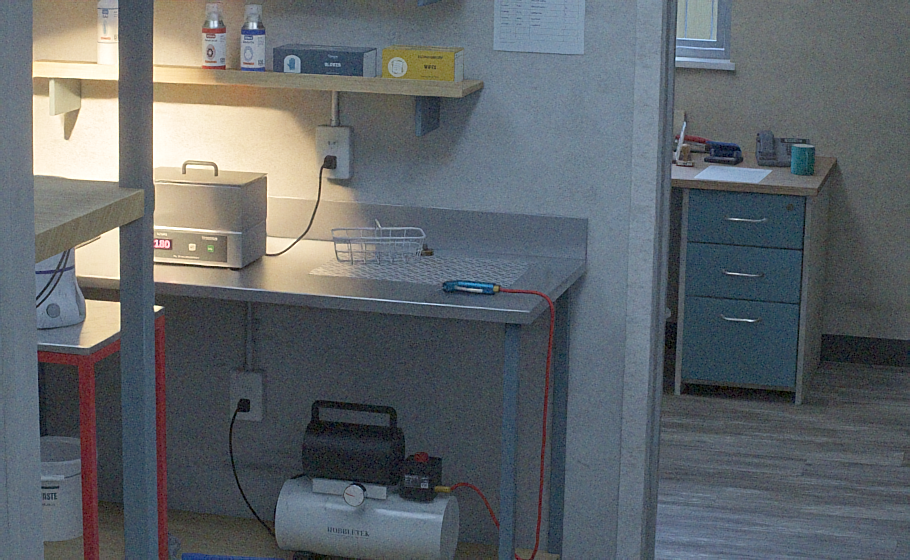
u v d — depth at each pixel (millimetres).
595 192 5213
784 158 7565
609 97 5160
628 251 5207
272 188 5423
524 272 5080
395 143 5319
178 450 5627
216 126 5431
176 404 5603
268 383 5525
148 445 2425
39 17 5501
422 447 5449
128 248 2379
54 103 5358
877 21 7664
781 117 7820
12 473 1918
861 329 7888
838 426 7094
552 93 5194
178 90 5439
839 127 7771
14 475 1918
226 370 5548
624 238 5215
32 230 1941
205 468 5617
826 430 7047
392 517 5100
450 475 5444
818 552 5872
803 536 6004
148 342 2405
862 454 6784
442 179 5305
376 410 5126
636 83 5125
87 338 4329
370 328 5425
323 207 5383
